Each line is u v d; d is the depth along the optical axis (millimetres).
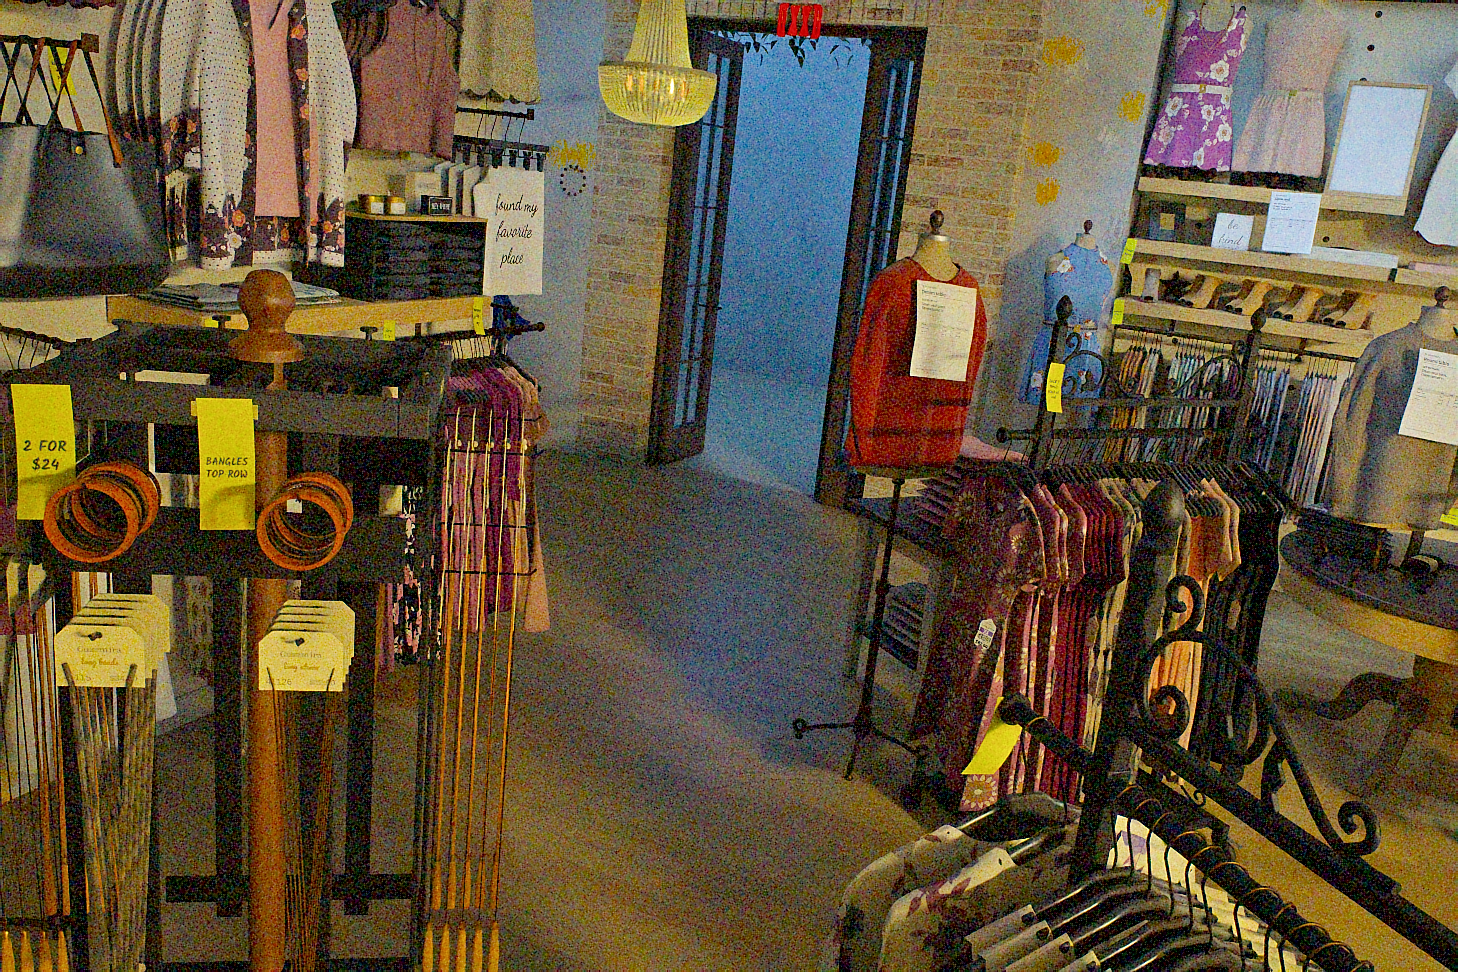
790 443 8480
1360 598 3879
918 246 3482
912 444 3482
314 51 3213
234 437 1107
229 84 3002
